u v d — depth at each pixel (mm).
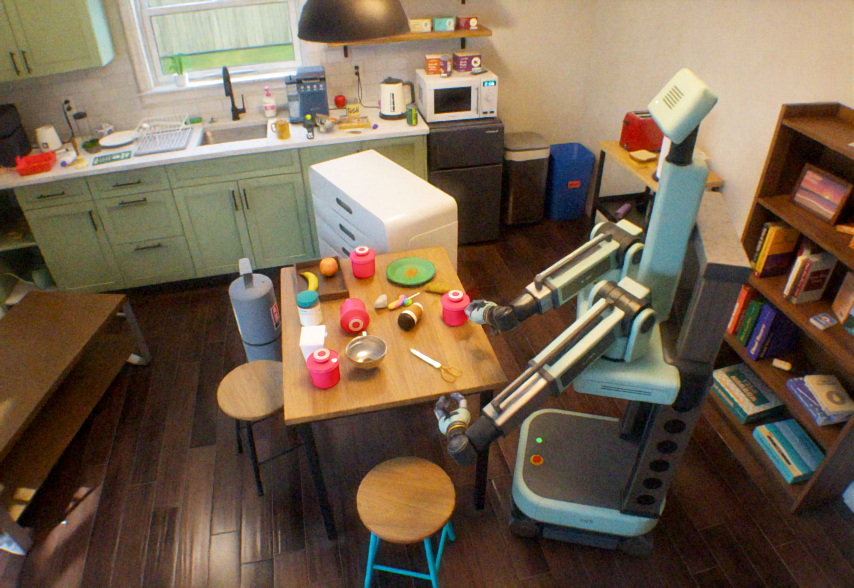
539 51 3720
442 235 2572
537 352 2995
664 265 1521
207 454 2474
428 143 3379
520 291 3447
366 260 2185
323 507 1995
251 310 2459
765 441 2317
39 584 1945
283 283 2226
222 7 3197
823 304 2094
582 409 2659
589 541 2035
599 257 1669
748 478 2298
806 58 2081
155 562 2044
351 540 2133
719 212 1505
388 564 2050
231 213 3267
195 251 3345
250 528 2174
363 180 2720
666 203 1417
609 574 1990
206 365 2954
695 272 1710
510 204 3973
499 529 2160
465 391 1750
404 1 3349
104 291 3351
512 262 3712
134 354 3031
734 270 1293
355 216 2610
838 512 2129
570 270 1663
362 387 1754
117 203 3057
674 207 1417
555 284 1639
